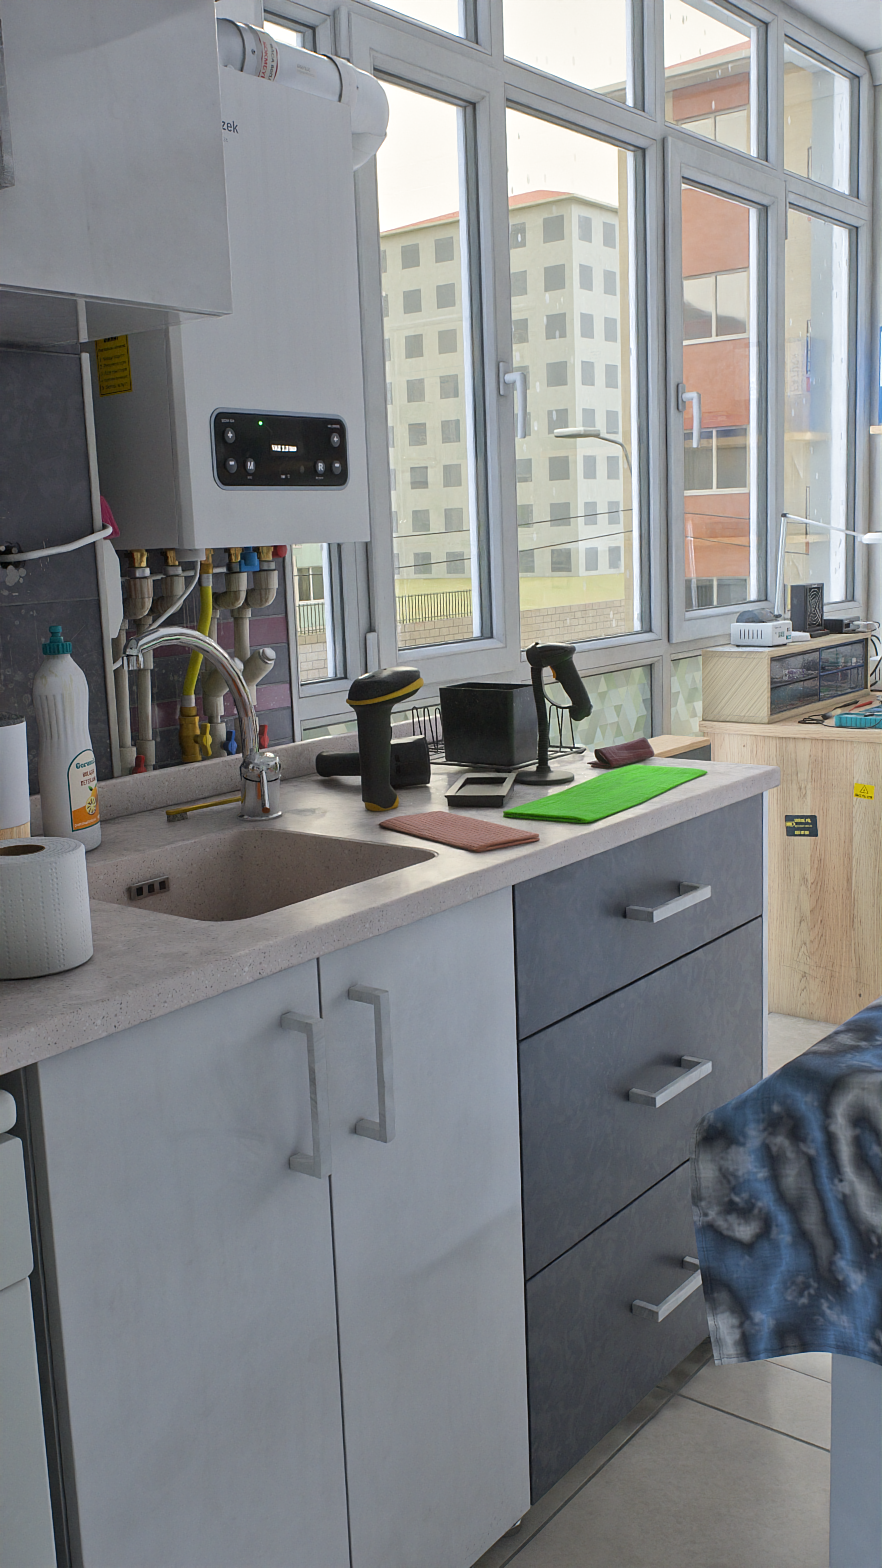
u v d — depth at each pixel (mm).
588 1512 1841
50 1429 1165
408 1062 1460
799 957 3617
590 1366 1804
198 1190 1240
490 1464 1639
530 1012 1633
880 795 3418
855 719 3452
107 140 1406
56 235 1368
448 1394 1562
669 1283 1958
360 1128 1397
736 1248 1114
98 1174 1151
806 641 3771
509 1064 1607
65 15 1357
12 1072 1116
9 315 1498
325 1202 1375
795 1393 2075
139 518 1978
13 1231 1080
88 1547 1172
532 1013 1636
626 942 1793
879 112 4347
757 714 3582
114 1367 1180
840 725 3478
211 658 1773
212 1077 1243
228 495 1974
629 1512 1838
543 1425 1725
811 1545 1766
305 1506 1386
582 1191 1755
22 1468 1108
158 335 1897
